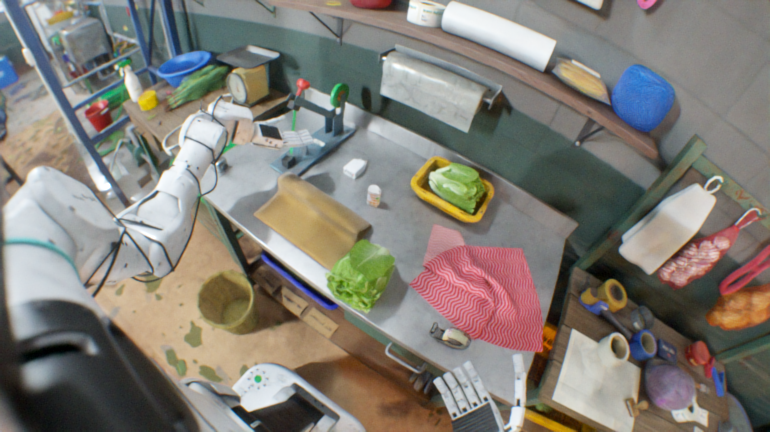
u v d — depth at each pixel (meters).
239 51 1.112
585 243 0.894
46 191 0.155
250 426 0.405
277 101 1.211
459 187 0.850
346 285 0.637
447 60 0.793
